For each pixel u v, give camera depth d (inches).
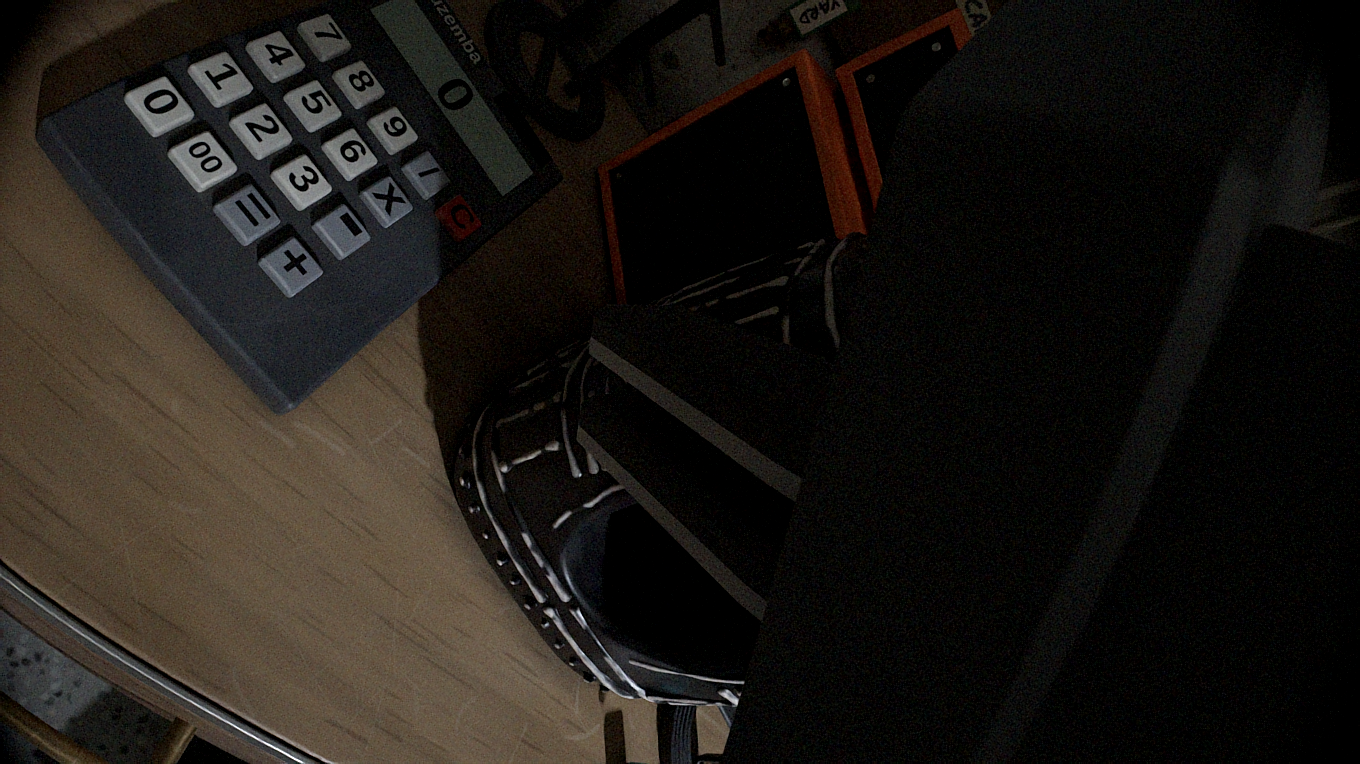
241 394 8.68
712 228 14.32
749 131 13.94
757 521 3.27
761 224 13.59
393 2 10.95
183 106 7.94
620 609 10.44
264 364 8.45
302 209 9.23
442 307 11.91
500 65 14.36
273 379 8.51
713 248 14.26
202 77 8.20
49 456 6.64
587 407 4.52
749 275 8.50
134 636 6.94
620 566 10.97
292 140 9.31
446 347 11.77
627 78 18.80
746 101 14.04
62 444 6.78
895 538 1.99
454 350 11.90
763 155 13.69
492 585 11.33
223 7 9.50
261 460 8.71
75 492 6.79
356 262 9.82
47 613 6.27
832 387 2.12
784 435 2.88
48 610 6.25
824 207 12.78
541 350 13.74
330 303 9.37
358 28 10.53
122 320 7.61
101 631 6.68
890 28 15.64
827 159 12.73
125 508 7.20
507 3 15.06
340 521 9.43
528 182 12.79
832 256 7.80
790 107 13.39
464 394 11.84
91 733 26.46
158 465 7.62
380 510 9.99
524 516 9.75
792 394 3.16
